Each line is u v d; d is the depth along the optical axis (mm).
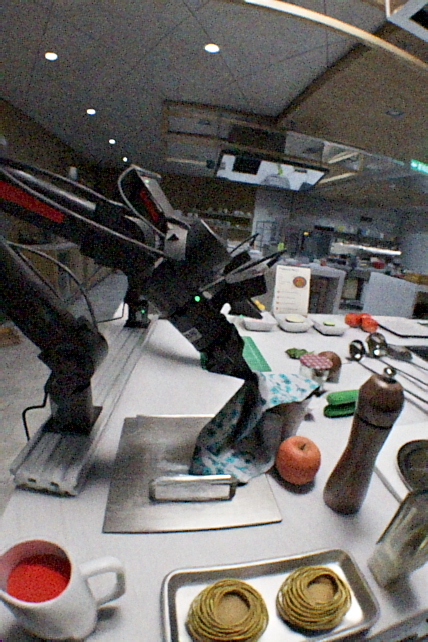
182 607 207
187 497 332
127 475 353
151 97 2663
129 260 308
